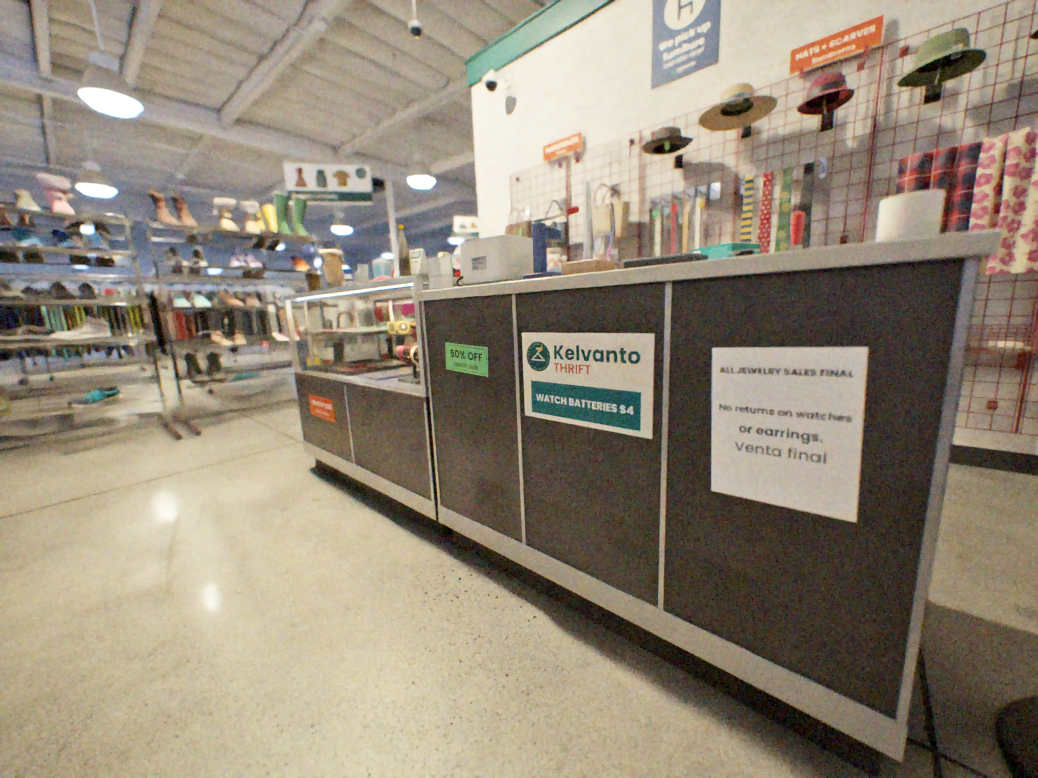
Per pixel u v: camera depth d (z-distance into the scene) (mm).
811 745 738
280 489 1951
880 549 599
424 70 6750
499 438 1124
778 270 617
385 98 7674
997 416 1839
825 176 2074
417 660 952
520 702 840
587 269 854
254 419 3380
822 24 2021
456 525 1327
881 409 573
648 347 786
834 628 655
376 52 6233
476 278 1098
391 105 7992
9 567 1391
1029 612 1026
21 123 8474
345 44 6009
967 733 748
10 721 841
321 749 763
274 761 745
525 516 1104
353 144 9523
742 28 2240
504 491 1146
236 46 6166
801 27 2075
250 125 8749
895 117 1903
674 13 2448
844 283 578
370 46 6103
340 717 823
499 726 793
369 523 1596
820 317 603
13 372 8008
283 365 3667
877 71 1897
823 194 2122
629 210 2801
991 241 473
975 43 1692
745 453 702
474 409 1177
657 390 792
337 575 1280
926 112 1836
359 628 1057
